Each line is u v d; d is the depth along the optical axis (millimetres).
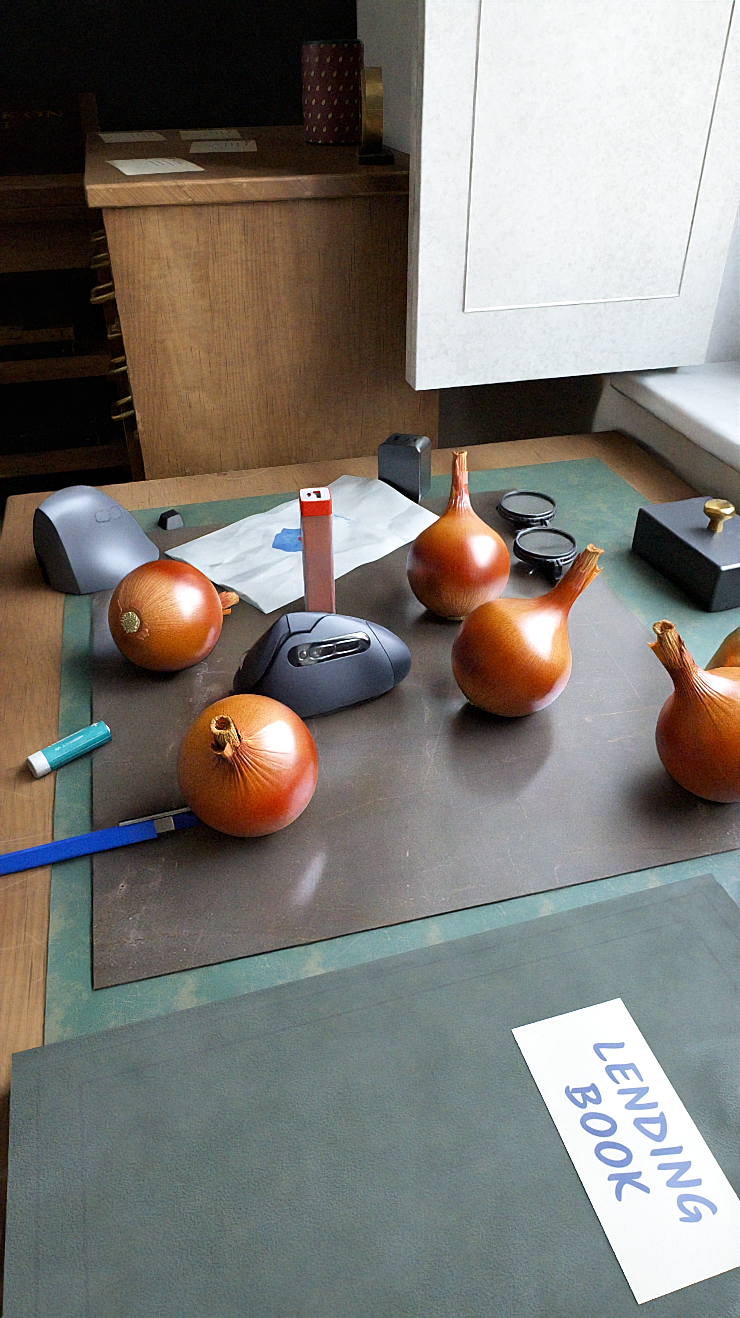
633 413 966
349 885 450
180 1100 335
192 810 454
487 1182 311
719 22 712
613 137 743
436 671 600
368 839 476
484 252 771
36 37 1634
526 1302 281
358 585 694
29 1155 319
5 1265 291
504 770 519
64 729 556
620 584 696
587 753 531
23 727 559
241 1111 332
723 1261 290
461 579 606
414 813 491
